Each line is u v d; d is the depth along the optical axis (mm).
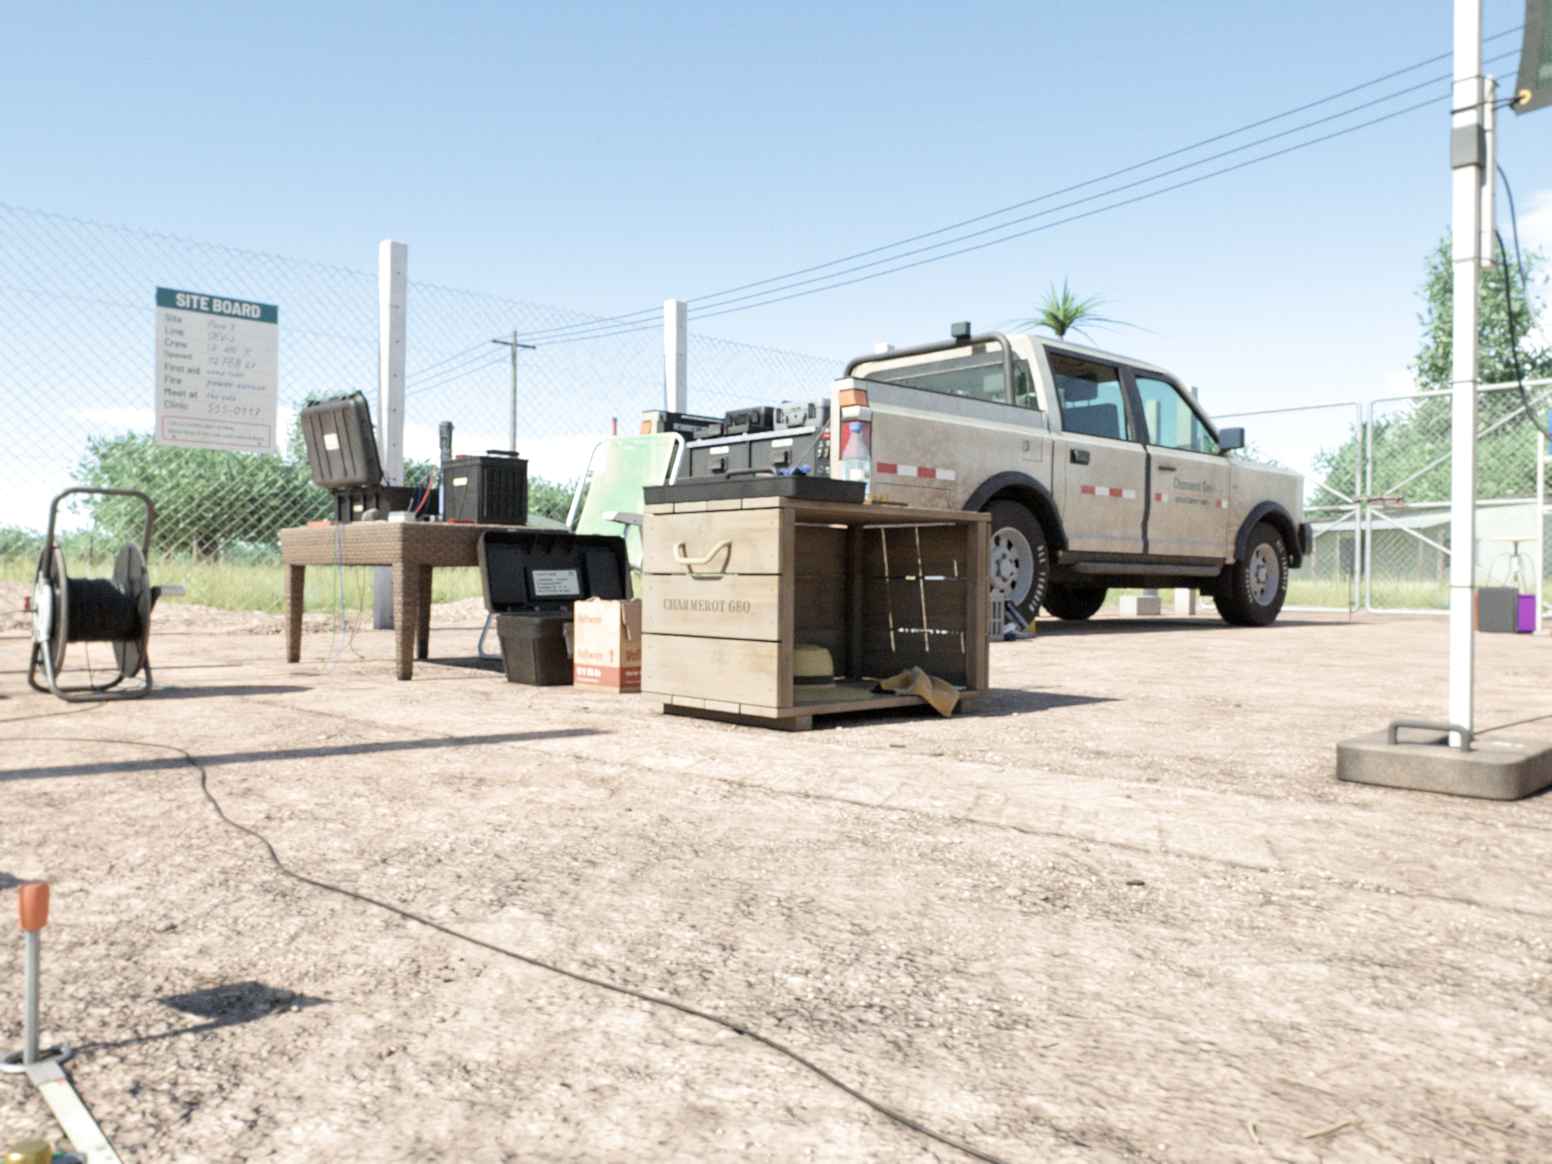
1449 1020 813
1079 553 7144
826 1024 794
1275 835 1412
